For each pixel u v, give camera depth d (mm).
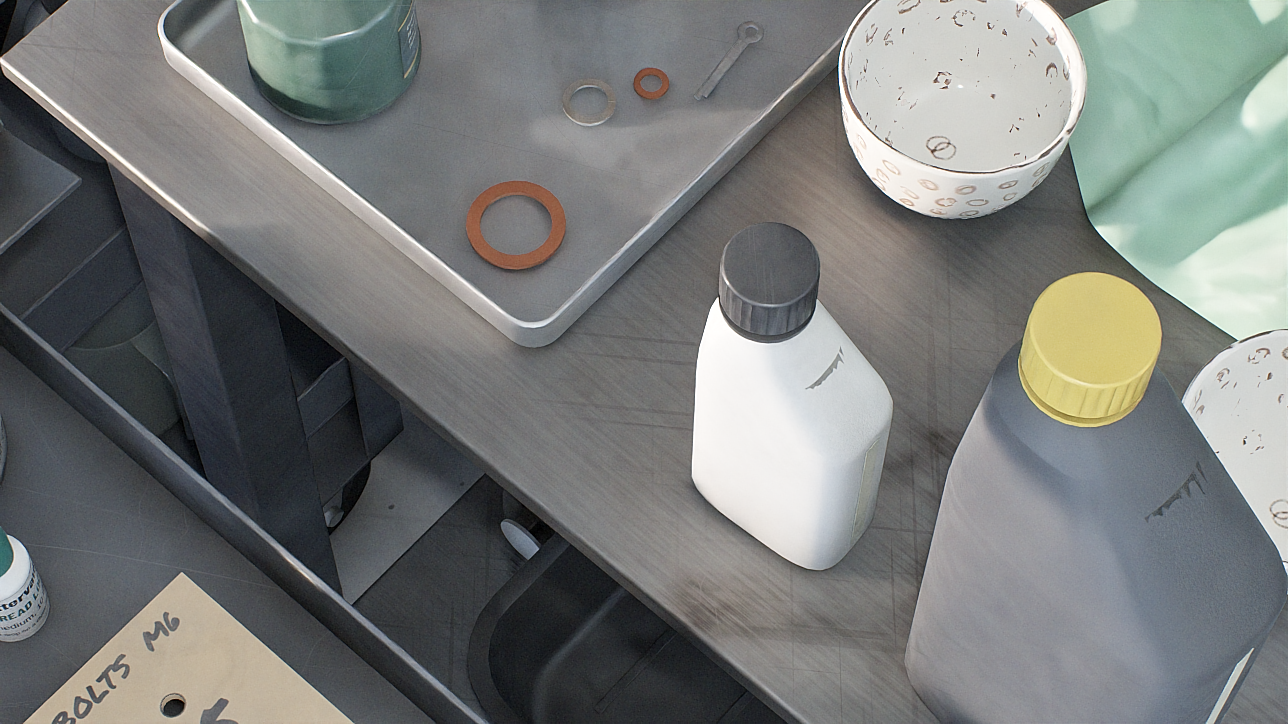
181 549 1000
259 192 1056
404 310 1033
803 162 1063
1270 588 814
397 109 1071
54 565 997
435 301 1035
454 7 1092
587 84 1072
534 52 1083
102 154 1073
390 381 1020
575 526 994
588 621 1670
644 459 1006
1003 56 1059
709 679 1657
